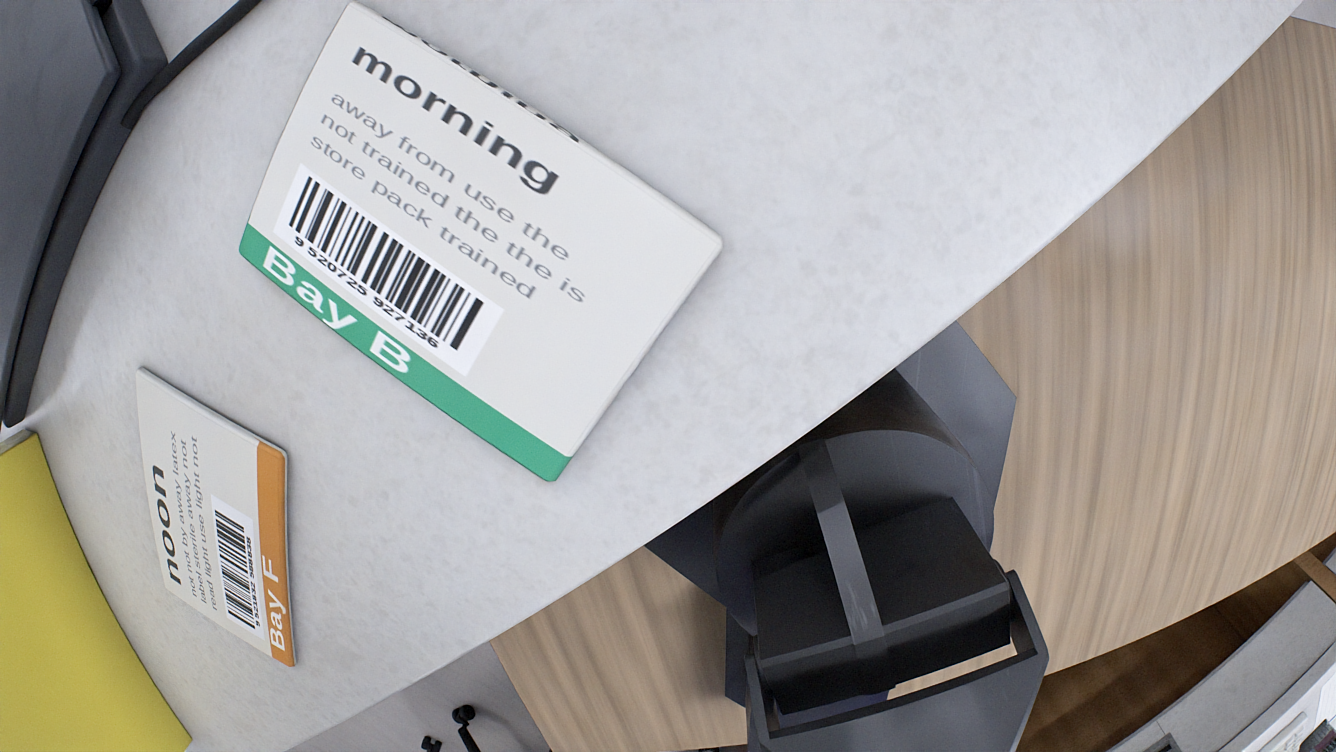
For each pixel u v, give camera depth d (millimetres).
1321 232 248
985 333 286
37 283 145
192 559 197
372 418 174
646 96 142
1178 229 260
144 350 171
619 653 363
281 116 144
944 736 148
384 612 202
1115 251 267
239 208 153
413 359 161
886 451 219
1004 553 330
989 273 152
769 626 197
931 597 180
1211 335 278
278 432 178
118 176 149
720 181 148
